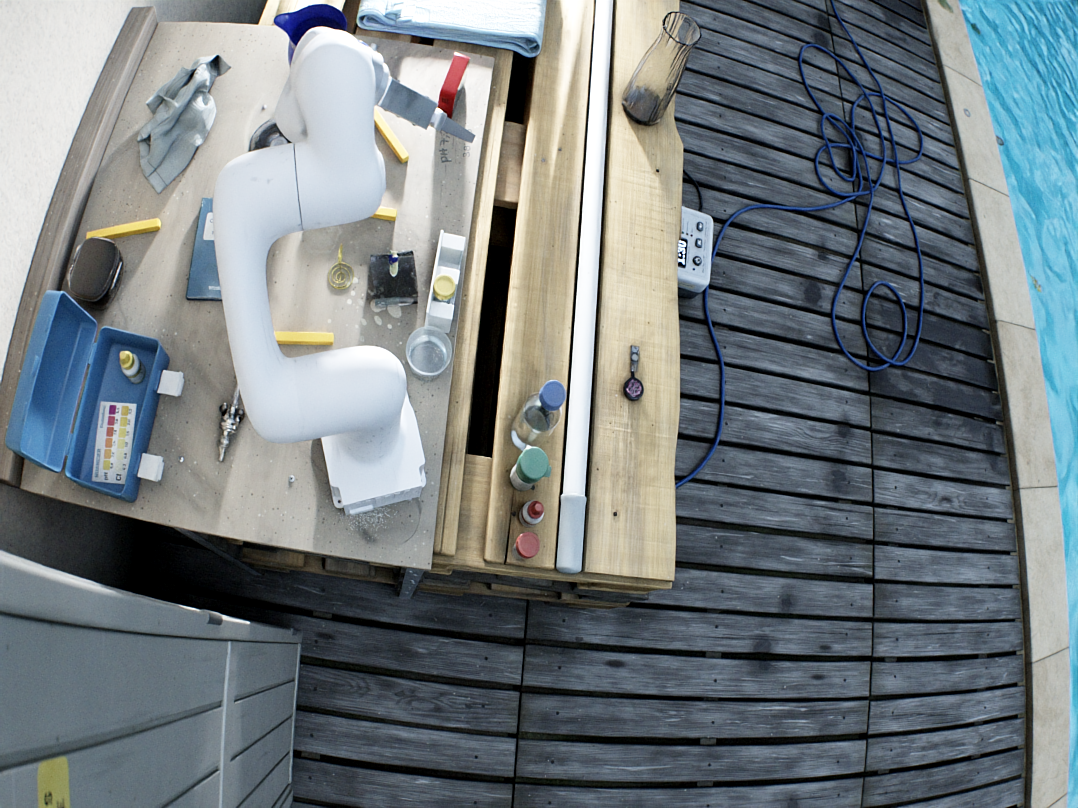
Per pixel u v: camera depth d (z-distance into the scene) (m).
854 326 2.164
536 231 1.174
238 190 0.638
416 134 1.153
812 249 2.198
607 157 1.244
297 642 1.479
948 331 2.263
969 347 2.273
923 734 1.893
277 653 1.220
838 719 1.848
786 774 1.778
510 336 1.120
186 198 1.038
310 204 0.665
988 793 1.896
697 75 2.268
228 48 1.117
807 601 1.909
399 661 1.643
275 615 1.601
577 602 1.504
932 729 1.924
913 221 2.354
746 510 1.932
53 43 0.799
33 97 0.789
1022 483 2.163
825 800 1.782
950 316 2.284
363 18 1.193
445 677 1.668
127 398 0.944
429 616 1.684
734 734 1.776
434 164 1.146
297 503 0.975
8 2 0.634
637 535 1.090
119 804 0.414
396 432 0.881
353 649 1.625
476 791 1.606
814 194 2.258
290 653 1.396
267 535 0.954
